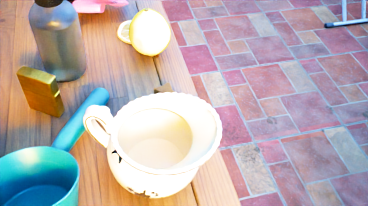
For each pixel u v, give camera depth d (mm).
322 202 1308
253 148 1445
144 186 282
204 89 1653
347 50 1947
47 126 367
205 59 1801
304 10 2188
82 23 489
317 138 1510
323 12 2189
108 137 311
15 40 453
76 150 350
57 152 302
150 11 412
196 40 1902
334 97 1688
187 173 291
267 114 1579
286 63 1831
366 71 1840
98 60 441
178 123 347
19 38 457
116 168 289
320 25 2091
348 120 1596
